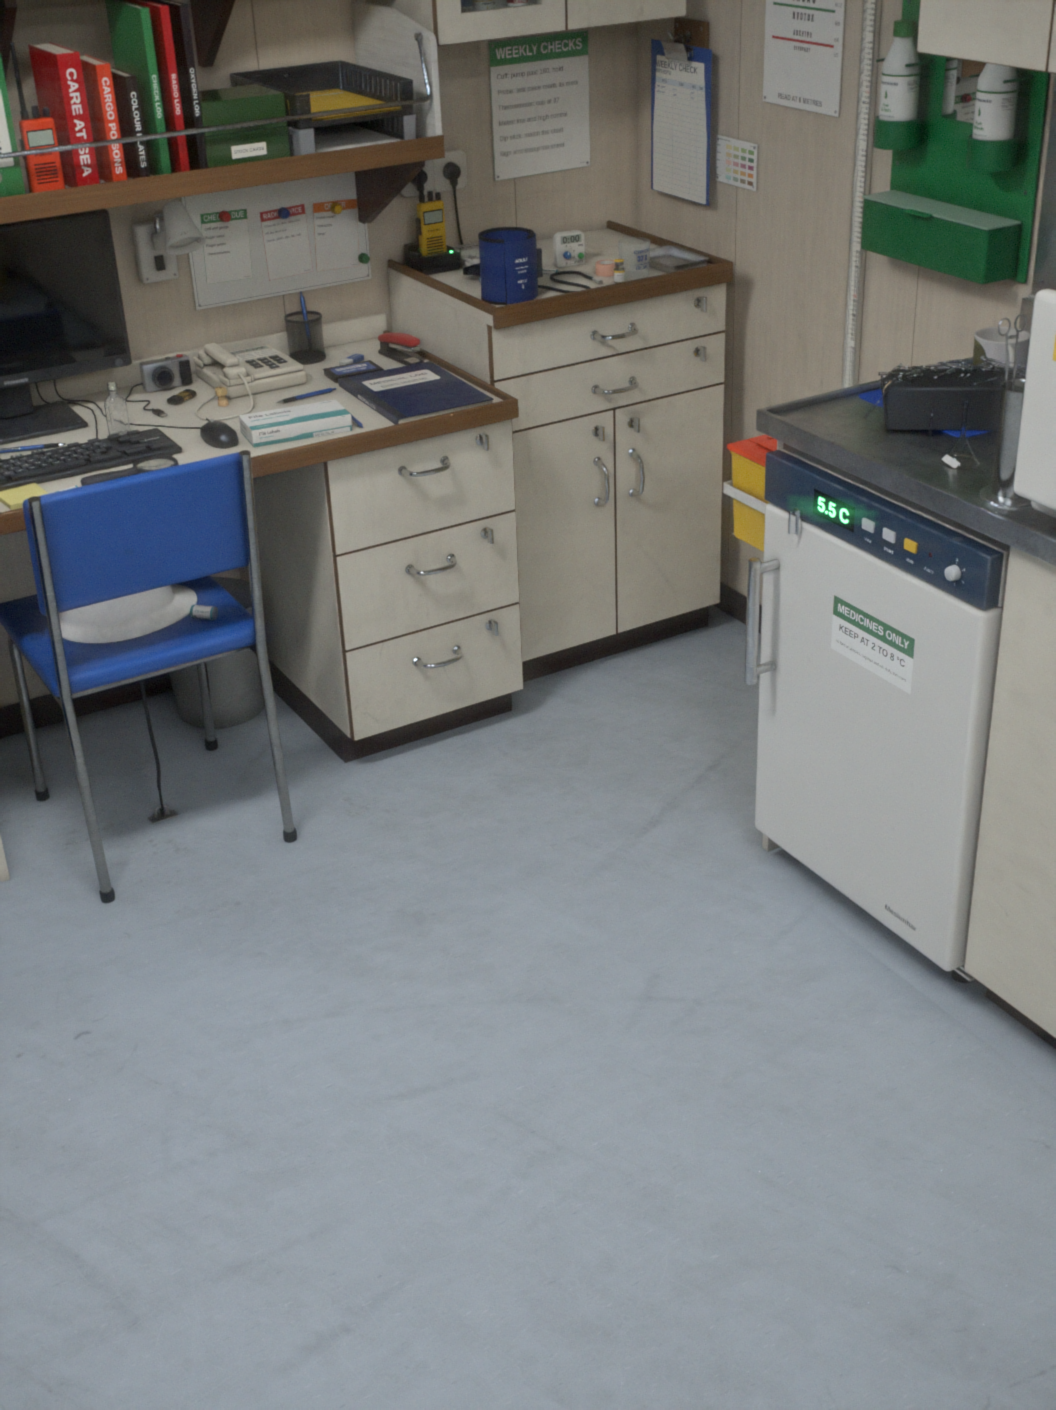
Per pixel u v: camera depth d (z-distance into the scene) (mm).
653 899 3210
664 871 3290
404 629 3560
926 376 2783
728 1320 2340
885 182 3366
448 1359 2300
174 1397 2264
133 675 3158
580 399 3692
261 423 3303
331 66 3608
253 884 3303
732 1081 2760
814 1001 2930
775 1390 2238
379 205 3668
